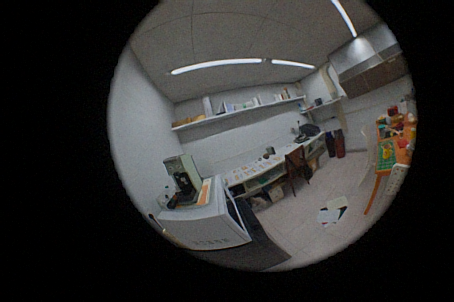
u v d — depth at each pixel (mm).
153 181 299
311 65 1744
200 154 1353
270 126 2002
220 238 147
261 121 1945
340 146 1690
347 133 1664
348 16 365
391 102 608
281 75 1942
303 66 1752
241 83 1748
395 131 312
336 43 1012
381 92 797
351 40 824
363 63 817
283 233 571
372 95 1010
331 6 325
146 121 461
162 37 280
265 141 1885
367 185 562
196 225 139
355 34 632
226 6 347
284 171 1408
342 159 1624
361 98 1260
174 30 310
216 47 747
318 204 871
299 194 1290
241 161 1613
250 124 1839
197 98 1521
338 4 243
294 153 1356
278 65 1510
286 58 1349
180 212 162
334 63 1352
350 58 1025
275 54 1187
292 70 1832
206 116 1318
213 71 1103
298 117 2385
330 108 2003
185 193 269
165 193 341
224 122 1649
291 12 511
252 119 1877
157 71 539
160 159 547
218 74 1213
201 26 435
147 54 280
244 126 1783
